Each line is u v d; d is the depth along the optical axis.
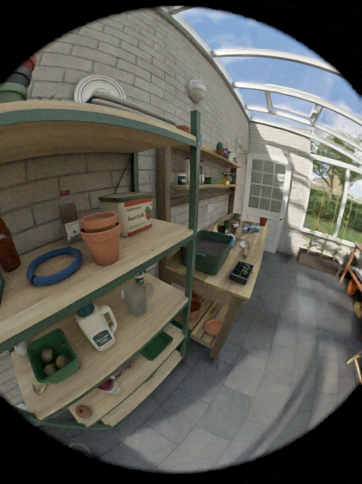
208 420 0.515
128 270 0.320
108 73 0.327
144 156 0.657
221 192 1.531
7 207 0.258
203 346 1.147
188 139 0.367
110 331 0.406
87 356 0.357
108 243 0.286
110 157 0.519
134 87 0.450
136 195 0.435
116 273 0.293
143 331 0.490
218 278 0.795
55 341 0.343
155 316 0.562
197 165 0.438
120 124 0.203
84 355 0.357
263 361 0.905
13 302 0.161
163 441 0.367
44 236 0.389
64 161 0.377
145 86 0.488
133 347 0.423
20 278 0.226
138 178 0.638
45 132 0.167
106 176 0.534
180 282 0.916
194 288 0.859
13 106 0.060
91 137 0.280
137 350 0.425
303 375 0.637
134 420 0.505
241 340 1.161
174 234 0.485
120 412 0.499
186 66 0.609
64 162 0.379
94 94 0.170
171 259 0.956
